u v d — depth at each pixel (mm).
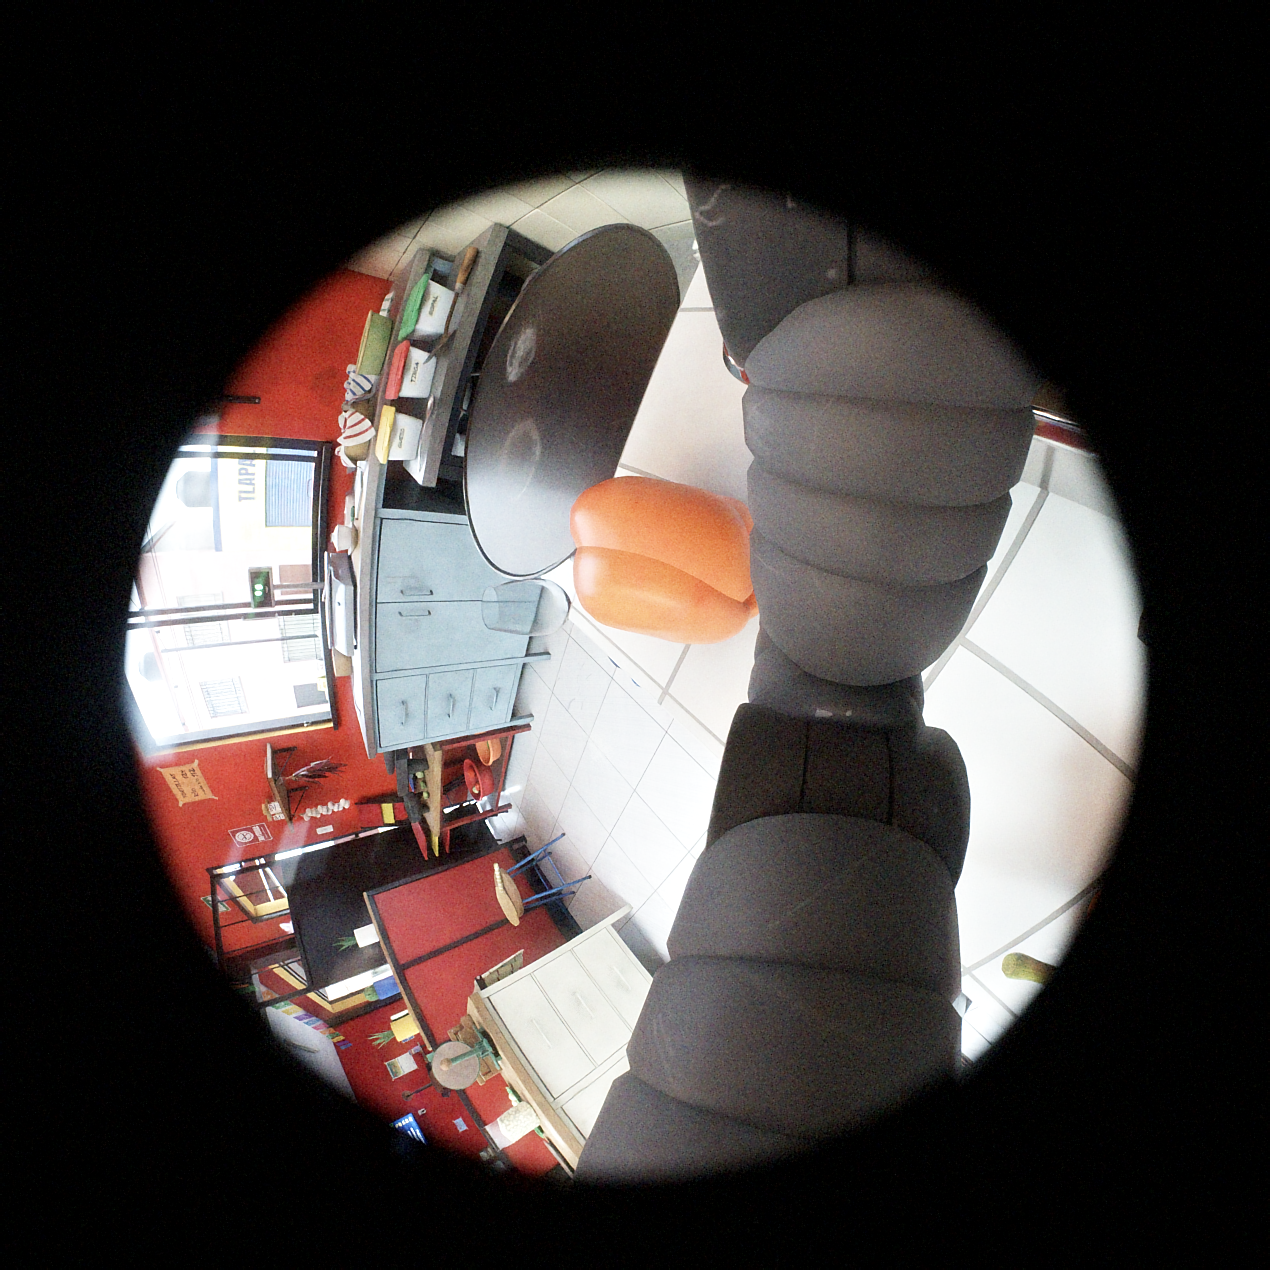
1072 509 81
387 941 1527
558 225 470
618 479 146
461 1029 1233
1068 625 88
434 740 1696
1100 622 80
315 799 1953
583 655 1694
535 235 518
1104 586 77
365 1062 3675
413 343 1045
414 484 1382
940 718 126
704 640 149
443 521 1143
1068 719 91
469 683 1643
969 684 117
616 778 1637
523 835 2429
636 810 1569
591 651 1650
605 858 1783
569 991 1251
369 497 918
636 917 1675
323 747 1821
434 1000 1400
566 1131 789
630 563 136
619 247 335
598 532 146
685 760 1344
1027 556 96
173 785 1215
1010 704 106
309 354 839
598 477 415
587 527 150
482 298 572
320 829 2092
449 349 624
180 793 1260
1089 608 82
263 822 1740
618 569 139
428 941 1633
